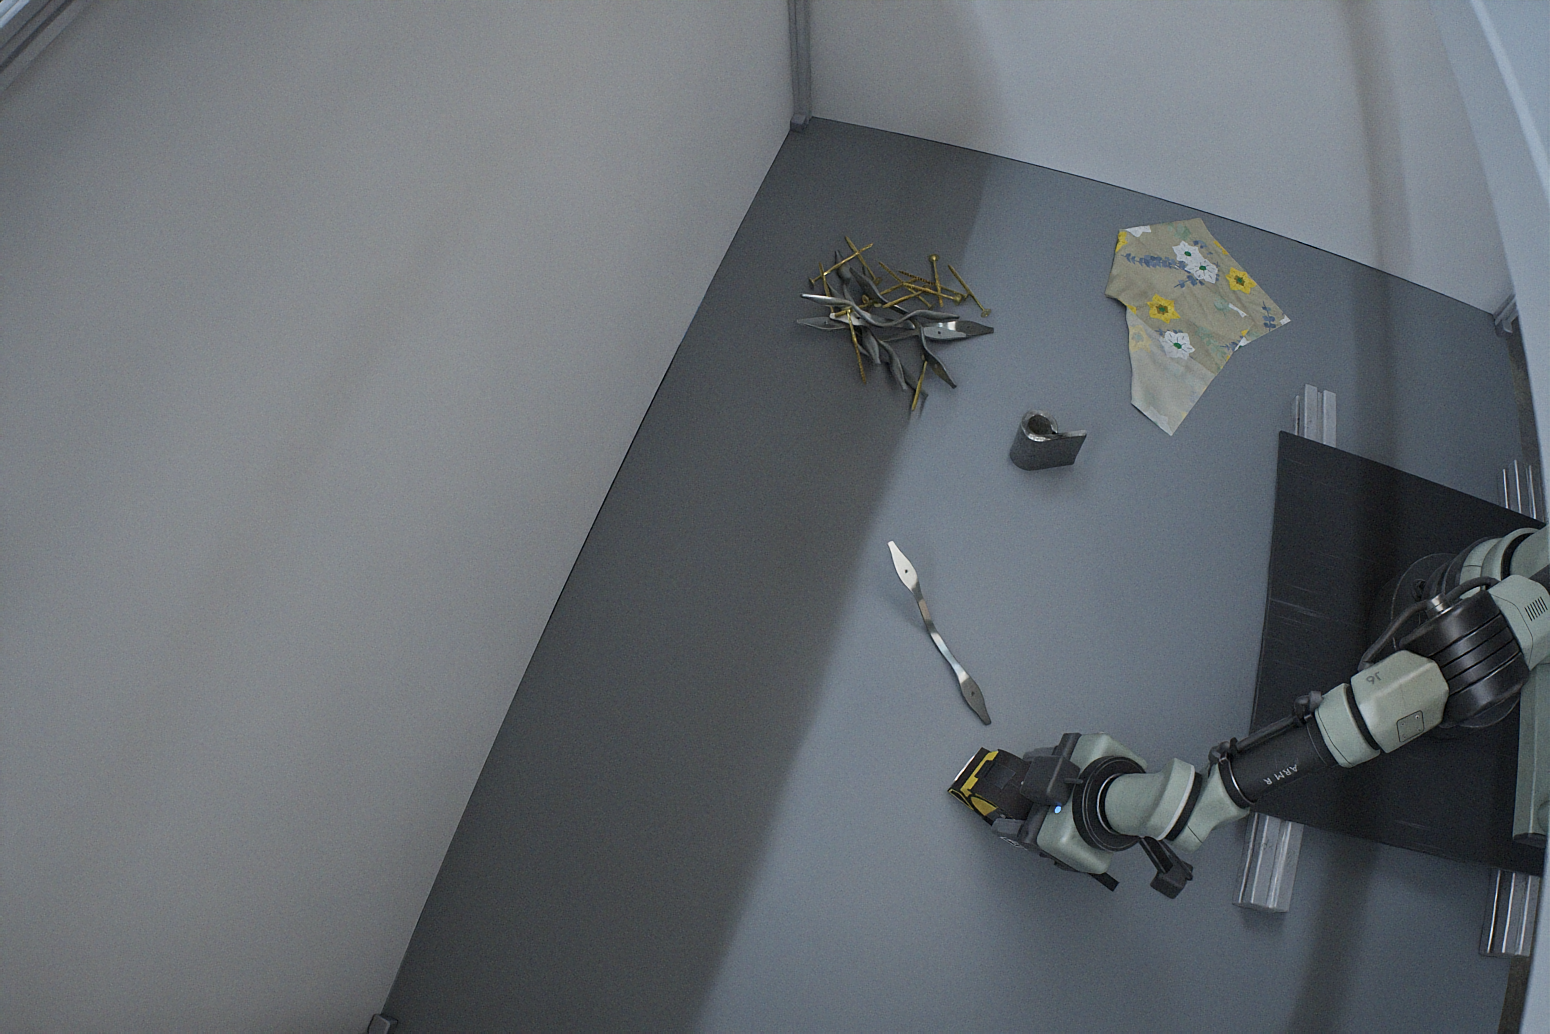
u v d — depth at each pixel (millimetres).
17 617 280
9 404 258
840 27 998
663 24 689
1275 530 780
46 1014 303
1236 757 481
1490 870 645
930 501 869
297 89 354
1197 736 743
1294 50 786
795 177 1090
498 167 538
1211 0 781
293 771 493
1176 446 881
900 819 732
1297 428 863
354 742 556
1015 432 899
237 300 363
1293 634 731
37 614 290
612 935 698
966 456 890
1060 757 592
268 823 476
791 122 1118
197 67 295
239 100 323
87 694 324
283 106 350
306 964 541
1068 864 586
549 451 739
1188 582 812
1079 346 945
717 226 978
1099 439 890
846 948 684
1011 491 869
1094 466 876
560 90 576
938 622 812
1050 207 1045
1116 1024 634
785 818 738
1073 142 1026
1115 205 1044
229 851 442
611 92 647
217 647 407
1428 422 876
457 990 678
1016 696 774
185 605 378
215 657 407
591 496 856
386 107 418
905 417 915
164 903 390
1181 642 785
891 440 903
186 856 405
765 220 1056
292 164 369
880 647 804
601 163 671
